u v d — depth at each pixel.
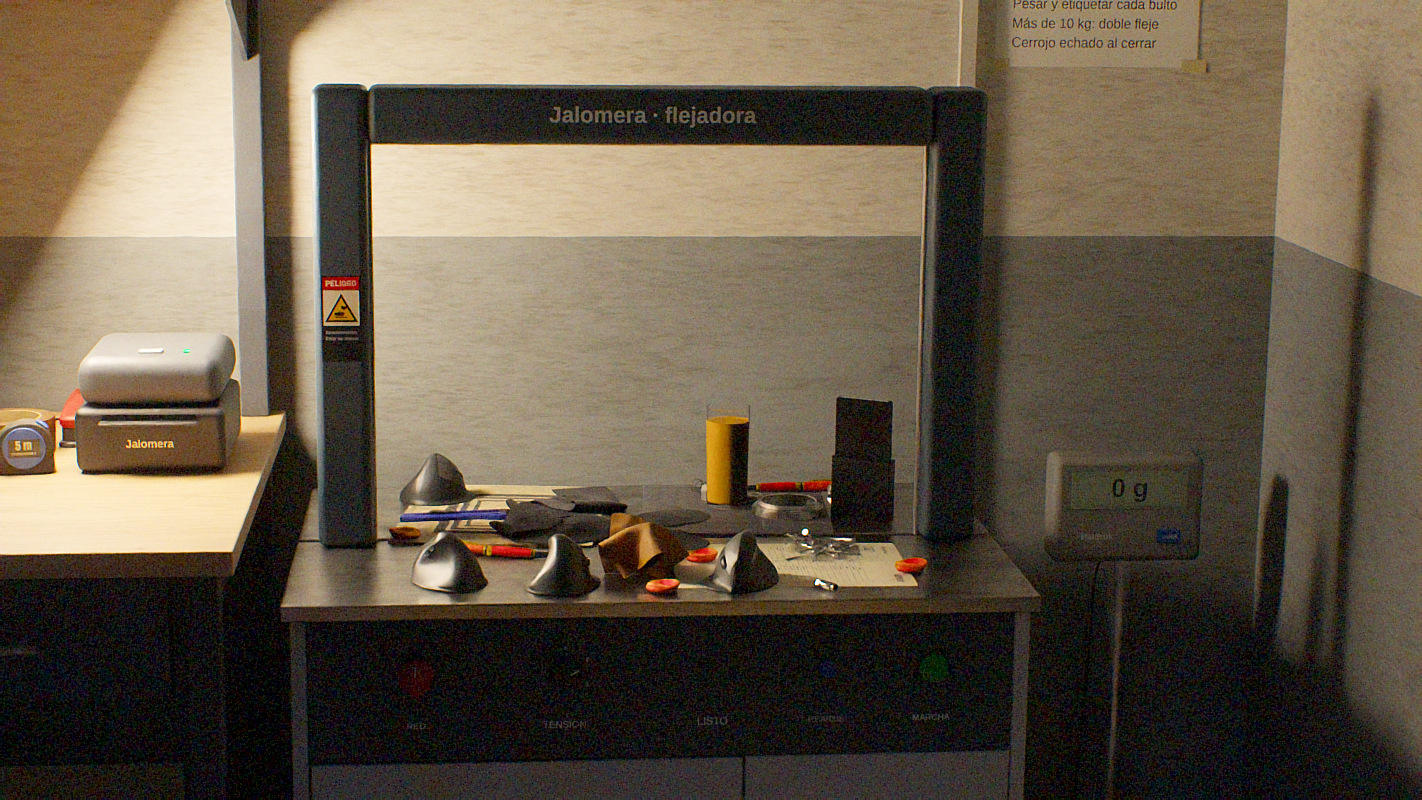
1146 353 3.672
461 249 3.552
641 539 3.059
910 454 3.671
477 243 3.552
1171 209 3.631
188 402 3.162
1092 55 3.574
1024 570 3.723
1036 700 3.767
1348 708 3.356
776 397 3.636
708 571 3.110
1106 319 3.656
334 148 3.096
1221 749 3.810
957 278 3.199
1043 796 3.799
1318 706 3.476
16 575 2.777
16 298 3.510
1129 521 3.570
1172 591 3.751
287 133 3.497
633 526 3.068
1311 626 3.503
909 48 3.550
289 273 3.537
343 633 2.960
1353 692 3.336
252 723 3.611
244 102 3.431
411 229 3.540
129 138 3.479
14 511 2.963
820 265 3.602
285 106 3.489
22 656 2.818
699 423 3.634
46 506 2.989
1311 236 3.492
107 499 3.027
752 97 3.130
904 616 3.018
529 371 3.596
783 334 3.618
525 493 3.494
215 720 2.862
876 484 3.365
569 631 2.984
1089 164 3.607
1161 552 3.584
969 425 3.240
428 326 3.570
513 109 3.106
